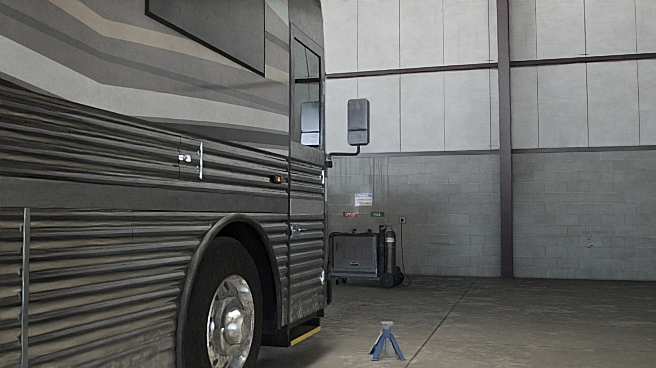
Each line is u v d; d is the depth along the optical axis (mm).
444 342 5708
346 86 13212
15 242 2031
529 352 5264
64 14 2265
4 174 1991
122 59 2600
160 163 2880
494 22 12343
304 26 4820
